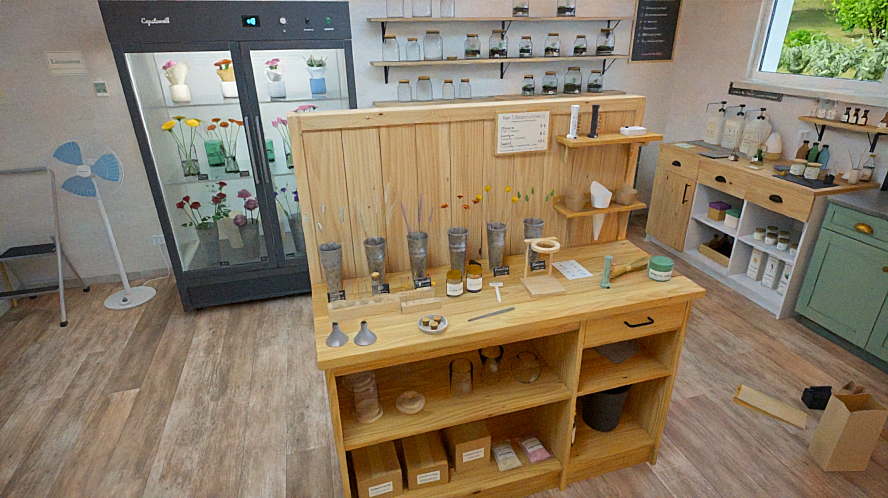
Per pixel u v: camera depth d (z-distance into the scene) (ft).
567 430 6.337
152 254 12.605
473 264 5.904
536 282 5.991
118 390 8.802
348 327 5.221
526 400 5.999
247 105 9.639
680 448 7.483
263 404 8.441
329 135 5.514
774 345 9.857
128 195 11.896
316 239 5.957
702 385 8.784
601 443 7.002
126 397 8.632
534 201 6.646
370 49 12.189
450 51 12.775
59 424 8.055
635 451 7.072
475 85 13.325
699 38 13.920
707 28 13.608
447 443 6.813
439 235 6.427
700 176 12.241
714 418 8.046
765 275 11.321
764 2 11.954
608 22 13.701
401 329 5.180
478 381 6.328
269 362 9.501
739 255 11.742
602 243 7.172
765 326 10.479
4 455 7.476
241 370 9.286
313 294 5.875
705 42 13.736
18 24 10.040
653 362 6.652
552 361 6.505
